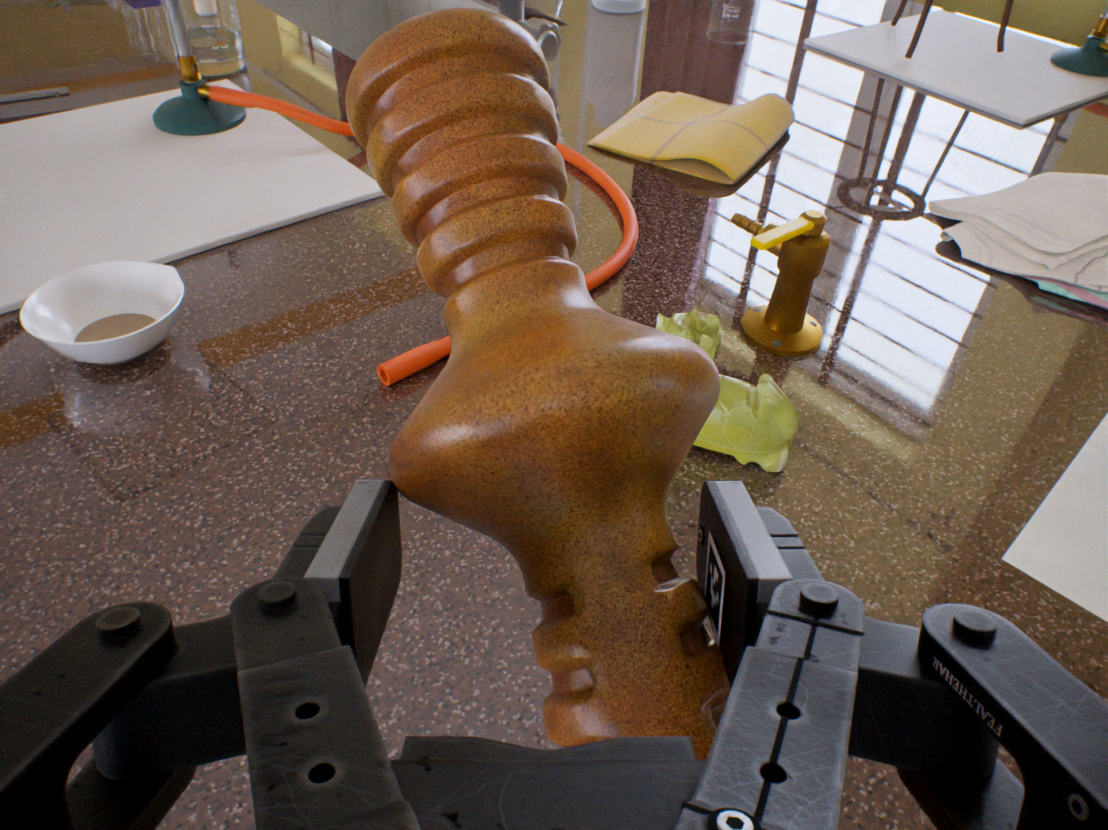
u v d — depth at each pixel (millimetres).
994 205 663
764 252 620
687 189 696
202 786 299
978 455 458
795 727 79
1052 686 93
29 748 83
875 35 1050
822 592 109
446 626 356
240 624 103
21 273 537
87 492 404
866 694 105
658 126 777
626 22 1059
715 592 138
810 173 733
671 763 83
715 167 727
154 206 615
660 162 730
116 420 444
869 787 312
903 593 382
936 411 486
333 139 737
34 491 403
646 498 138
